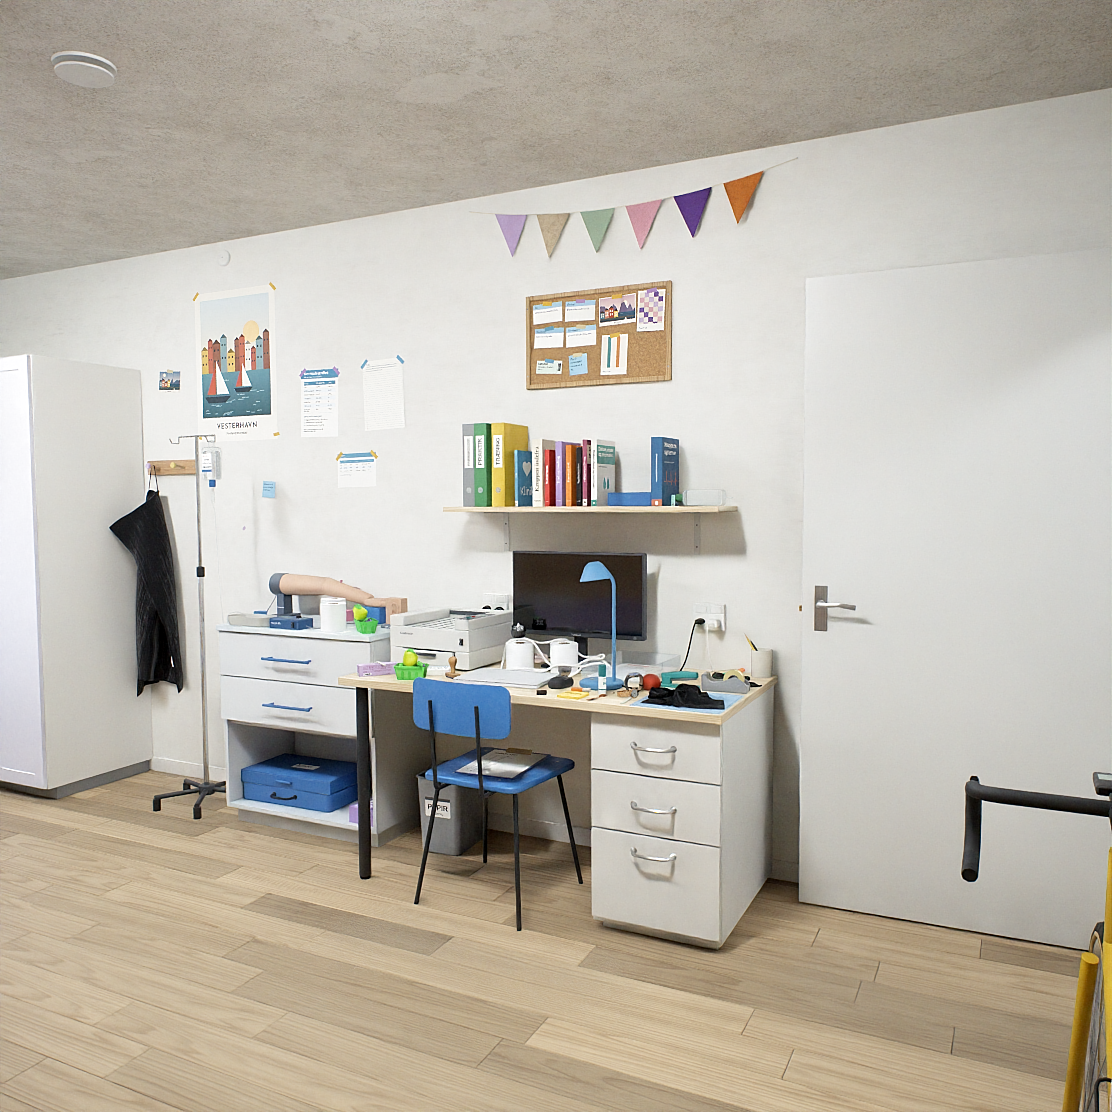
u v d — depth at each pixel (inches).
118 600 180.46
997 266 110.41
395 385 157.13
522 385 146.59
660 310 135.35
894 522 116.82
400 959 110.04
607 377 139.77
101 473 176.49
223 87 108.49
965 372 112.49
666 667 135.70
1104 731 108.67
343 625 146.74
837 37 97.48
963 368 112.56
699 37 97.34
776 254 128.05
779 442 129.35
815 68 104.47
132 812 162.83
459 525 153.24
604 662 132.68
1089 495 107.89
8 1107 83.42
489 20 93.68
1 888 130.94
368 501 161.15
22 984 104.76
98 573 176.42
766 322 129.19
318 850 144.62
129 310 184.32
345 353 161.50
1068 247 112.65
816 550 120.94
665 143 126.19
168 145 126.01
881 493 117.25
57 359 167.94
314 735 168.85
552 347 143.34
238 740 158.62
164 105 113.32
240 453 173.56
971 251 117.35
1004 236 115.62
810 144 125.22
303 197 147.78
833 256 124.75
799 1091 85.12
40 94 110.10
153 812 162.81
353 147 127.05
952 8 91.84
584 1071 88.26
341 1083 86.63
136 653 184.42
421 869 125.07
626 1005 99.80
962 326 112.33
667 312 134.76
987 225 116.38
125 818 159.75
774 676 130.08
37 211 154.18
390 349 157.28
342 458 163.04
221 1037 94.18
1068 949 111.66
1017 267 109.56
